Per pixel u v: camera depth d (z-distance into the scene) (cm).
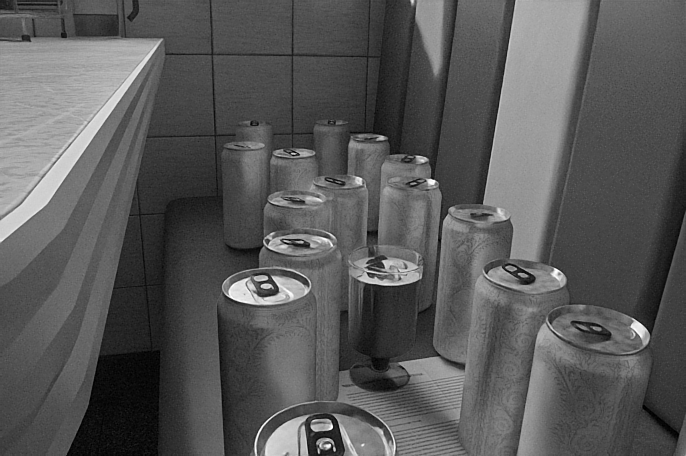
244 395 37.6
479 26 76.7
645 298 50.1
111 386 125.4
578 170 58.1
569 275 59.5
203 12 107.2
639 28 50.0
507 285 40.2
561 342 32.9
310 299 38.0
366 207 65.0
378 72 119.8
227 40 109.9
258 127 99.9
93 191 10.1
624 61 51.8
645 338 33.4
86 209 9.3
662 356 47.8
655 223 48.6
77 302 8.0
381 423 25.3
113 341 123.0
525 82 66.8
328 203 62.8
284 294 38.1
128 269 118.9
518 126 68.3
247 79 113.2
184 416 49.1
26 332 6.5
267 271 41.1
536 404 34.9
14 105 15.5
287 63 114.3
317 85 117.3
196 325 63.8
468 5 79.5
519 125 68.1
